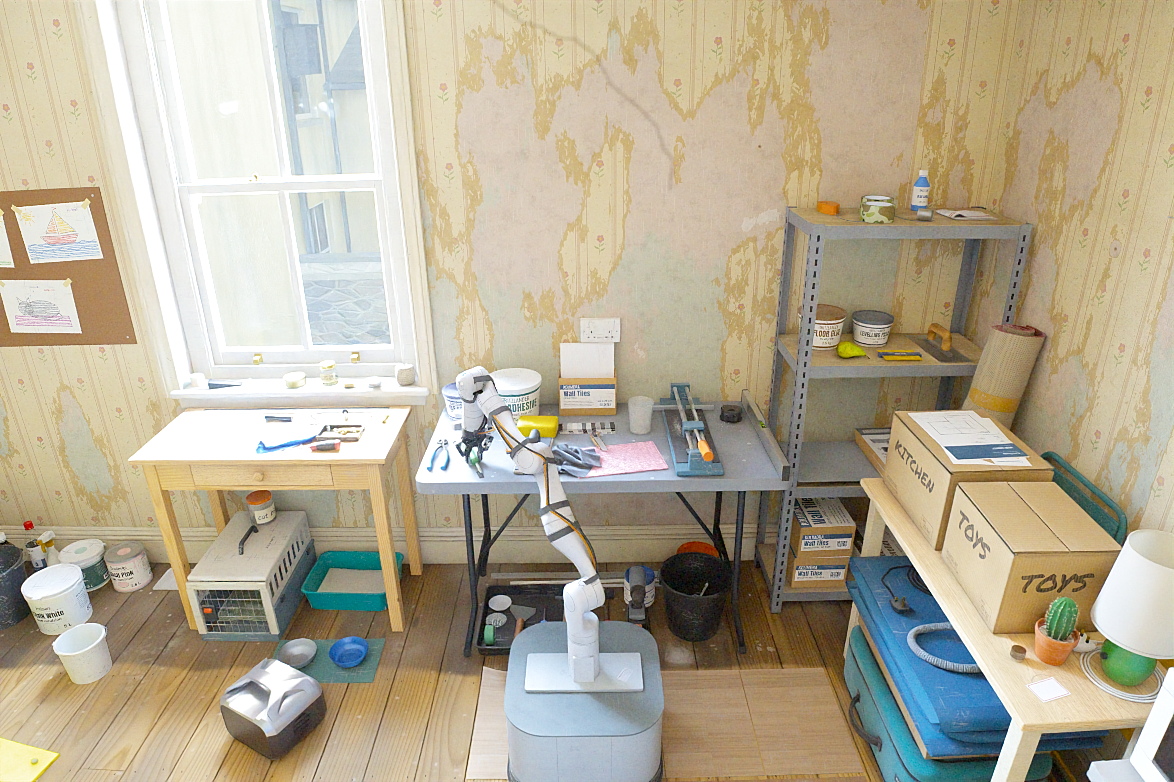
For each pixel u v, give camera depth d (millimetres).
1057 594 1658
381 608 2918
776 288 2739
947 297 2749
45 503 3126
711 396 2913
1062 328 2199
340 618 2888
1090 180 2048
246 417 2805
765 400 2919
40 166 2562
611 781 2071
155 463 2507
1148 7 1782
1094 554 1613
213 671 2619
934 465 2018
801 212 2498
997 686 1566
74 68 2433
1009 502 1808
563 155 2555
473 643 2755
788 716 2403
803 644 2717
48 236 2656
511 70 2446
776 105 2486
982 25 2377
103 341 2821
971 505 1826
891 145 2534
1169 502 1767
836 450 2855
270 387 2910
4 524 3172
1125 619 1465
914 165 2560
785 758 2251
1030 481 1939
